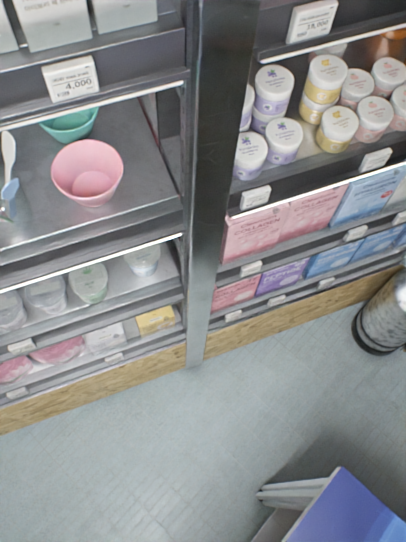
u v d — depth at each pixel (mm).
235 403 1700
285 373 1750
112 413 1668
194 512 1558
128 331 1331
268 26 512
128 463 1607
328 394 1727
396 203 1140
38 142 814
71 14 434
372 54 930
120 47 467
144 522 1541
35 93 478
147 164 806
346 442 1665
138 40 468
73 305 1028
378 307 1572
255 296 1370
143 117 845
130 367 1426
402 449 1664
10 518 1528
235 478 1604
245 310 1407
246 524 1552
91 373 1356
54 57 452
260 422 1678
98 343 1228
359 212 1102
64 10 428
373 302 1623
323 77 772
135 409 1676
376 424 1693
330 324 1831
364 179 979
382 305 1541
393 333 1577
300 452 1645
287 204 947
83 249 772
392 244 1461
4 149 668
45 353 1199
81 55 459
